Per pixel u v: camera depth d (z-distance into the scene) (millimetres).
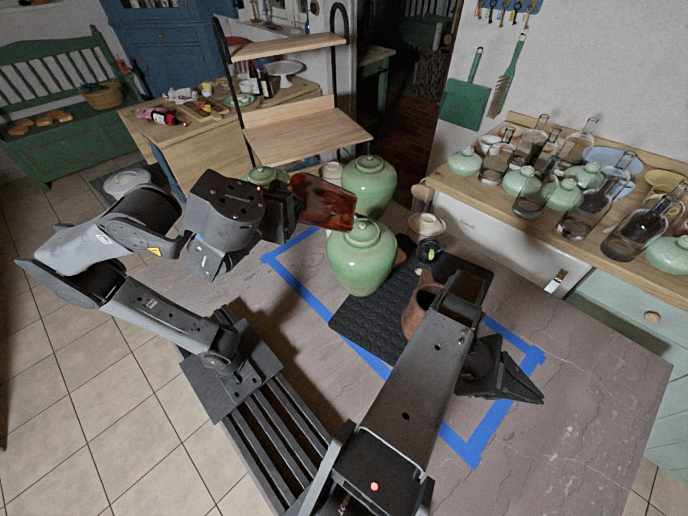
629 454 635
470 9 1245
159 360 1555
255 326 849
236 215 296
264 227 413
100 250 366
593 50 1055
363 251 745
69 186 2597
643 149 1106
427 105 3568
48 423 1368
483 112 1405
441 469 623
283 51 1343
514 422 678
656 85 996
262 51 1324
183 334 561
